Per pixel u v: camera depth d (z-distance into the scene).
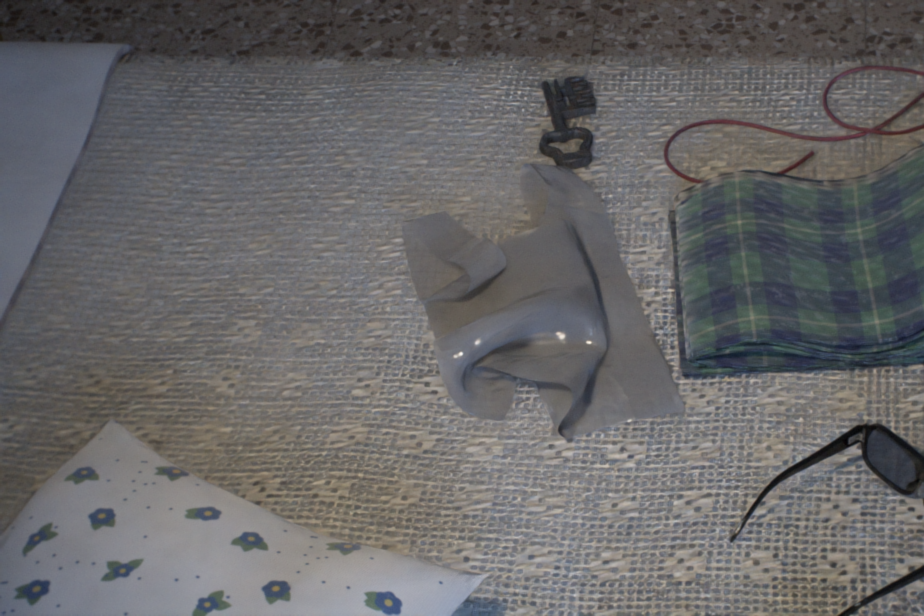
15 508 1.763
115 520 1.591
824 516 1.700
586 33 3.167
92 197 2.057
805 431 1.783
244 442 1.804
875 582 1.658
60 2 3.315
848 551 1.671
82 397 1.854
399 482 1.758
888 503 1.705
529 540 1.702
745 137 2.067
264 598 1.524
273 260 1.987
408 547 1.704
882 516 1.707
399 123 2.113
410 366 1.857
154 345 1.896
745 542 1.686
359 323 1.902
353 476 1.777
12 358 1.910
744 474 1.751
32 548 1.578
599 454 1.768
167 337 1.903
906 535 1.679
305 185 2.052
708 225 1.904
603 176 2.047
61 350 1.914
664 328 1.886
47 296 1.956
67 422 1.832
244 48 3.193
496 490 1.756
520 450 1.778
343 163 2.072
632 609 1.643
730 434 1.786
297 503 1.758
